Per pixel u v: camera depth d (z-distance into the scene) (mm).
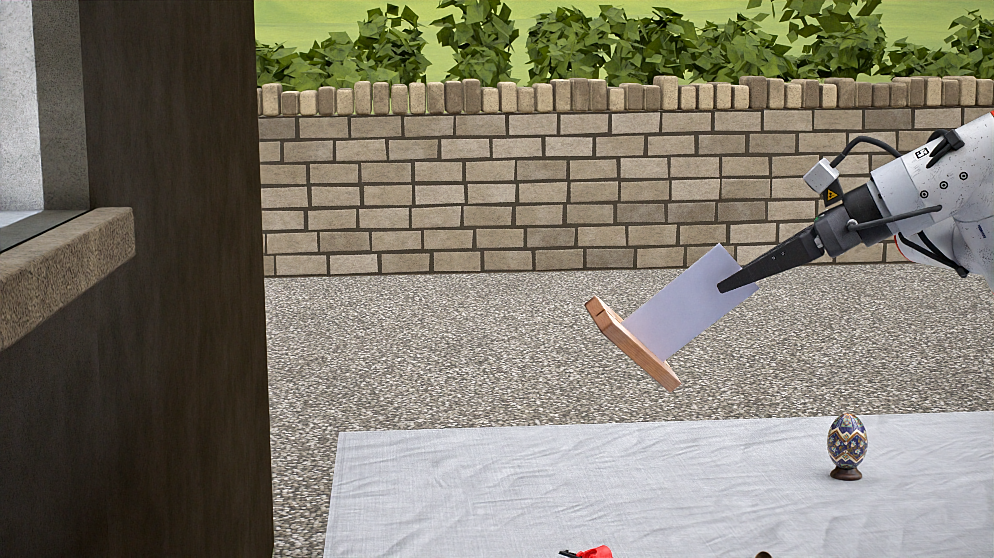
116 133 2026
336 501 1970
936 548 1750
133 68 2171
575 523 1863
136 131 2184
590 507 1929
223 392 3186
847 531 1818
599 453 2197
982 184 1403
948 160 1407
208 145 3026
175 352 2515
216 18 3215
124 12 2108
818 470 2091
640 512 1905
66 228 1627
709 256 1479
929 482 2025
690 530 1829
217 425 3068
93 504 1820
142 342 2194
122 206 2058
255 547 3797
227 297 3301
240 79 3691
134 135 2166
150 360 2261
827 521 1858
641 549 1760
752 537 1799
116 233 1762
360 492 2010
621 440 2272
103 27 1952
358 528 1853
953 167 1404
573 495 1984
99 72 1919
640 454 2189
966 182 1403
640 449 2217
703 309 1533
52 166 1828
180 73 2650
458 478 2073
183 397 2596
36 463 1540
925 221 1431
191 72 2796
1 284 1245
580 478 2066
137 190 2181
